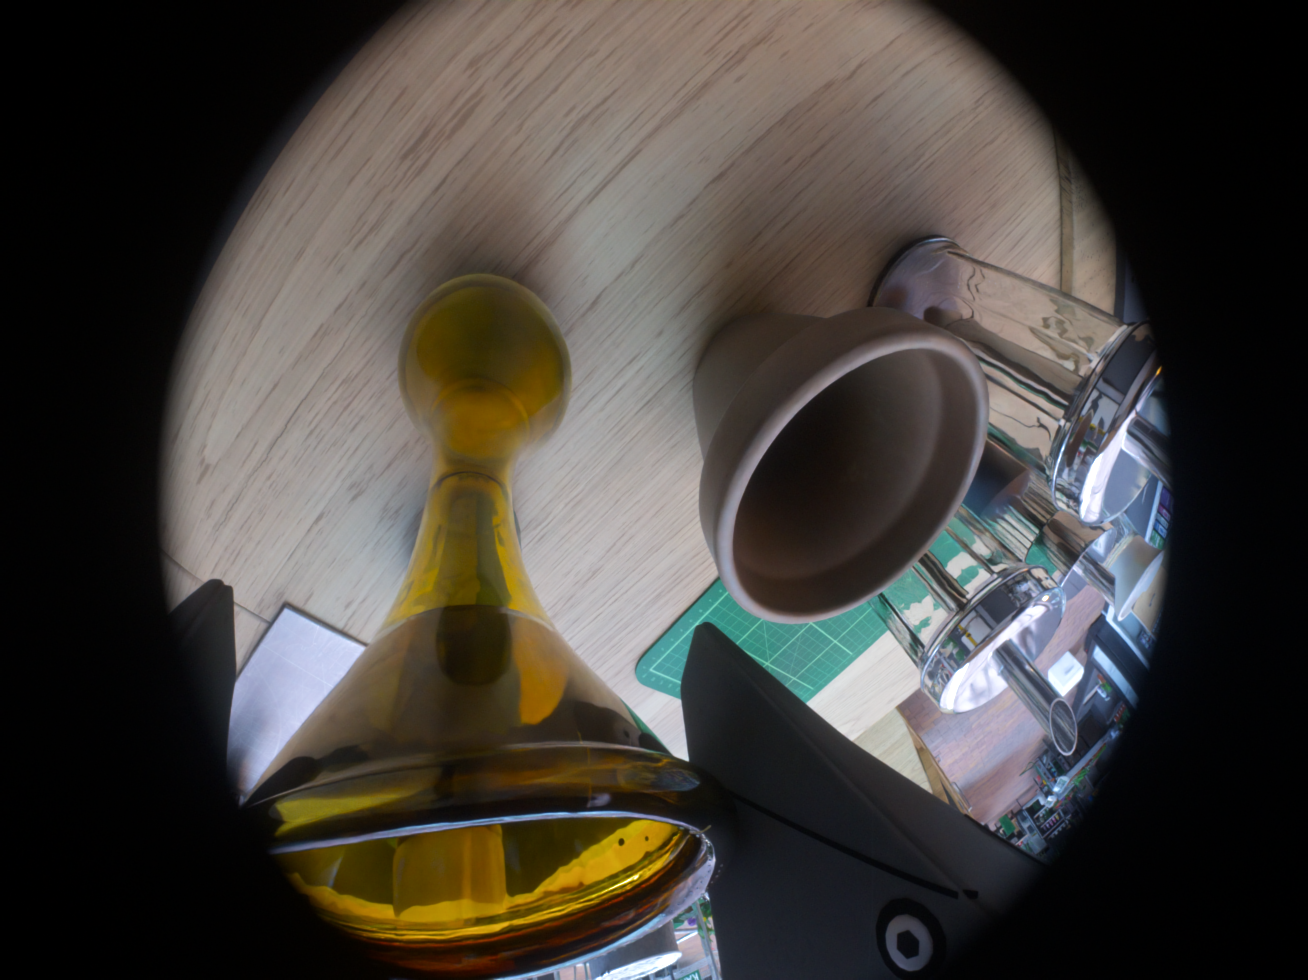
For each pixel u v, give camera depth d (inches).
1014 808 481.36
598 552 10.30
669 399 8.84
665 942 75.70
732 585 6.21
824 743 1.98
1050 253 9.86
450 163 5.82
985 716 162.33
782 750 2.11
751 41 6.07
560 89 5.76
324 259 5.87
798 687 16.59
